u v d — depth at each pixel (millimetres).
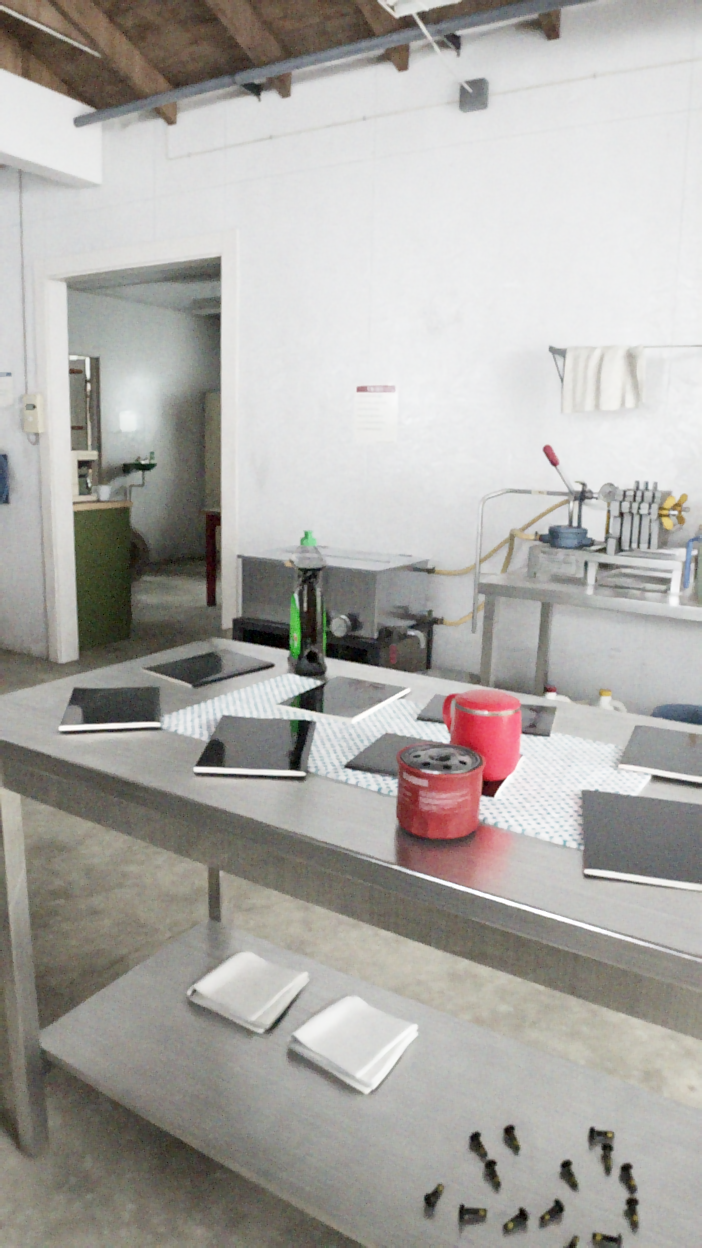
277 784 1064
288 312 3602
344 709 1341
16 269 4463
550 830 946
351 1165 1225
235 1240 1318
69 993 1926
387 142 3235
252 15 3150
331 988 1645
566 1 2640
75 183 4020
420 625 3252
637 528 2550
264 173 3551
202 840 1094
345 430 3550
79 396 7746
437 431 3330
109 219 4055
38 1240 1298
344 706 1356
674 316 2801
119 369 7833
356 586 2992
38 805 2923
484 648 2655
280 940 2173
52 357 4442
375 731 1260
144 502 8347
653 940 739
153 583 7505
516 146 2979
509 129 2981
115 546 5211
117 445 7941
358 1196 1171
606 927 759
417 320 3296
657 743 1225
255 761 1112
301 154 3442
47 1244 1292
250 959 1690
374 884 884
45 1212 1351
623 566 2995
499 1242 1101
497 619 2641
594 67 2793
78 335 7369
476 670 3411
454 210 3141
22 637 4937
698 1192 1180
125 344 7853
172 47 3446
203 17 3244
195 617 6121
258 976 1644
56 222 4249
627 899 808
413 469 3413
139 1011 1556
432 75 3095
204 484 9083
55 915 2246
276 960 1731
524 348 3091
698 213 2706
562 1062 1452
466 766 923
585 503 3068
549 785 1074
